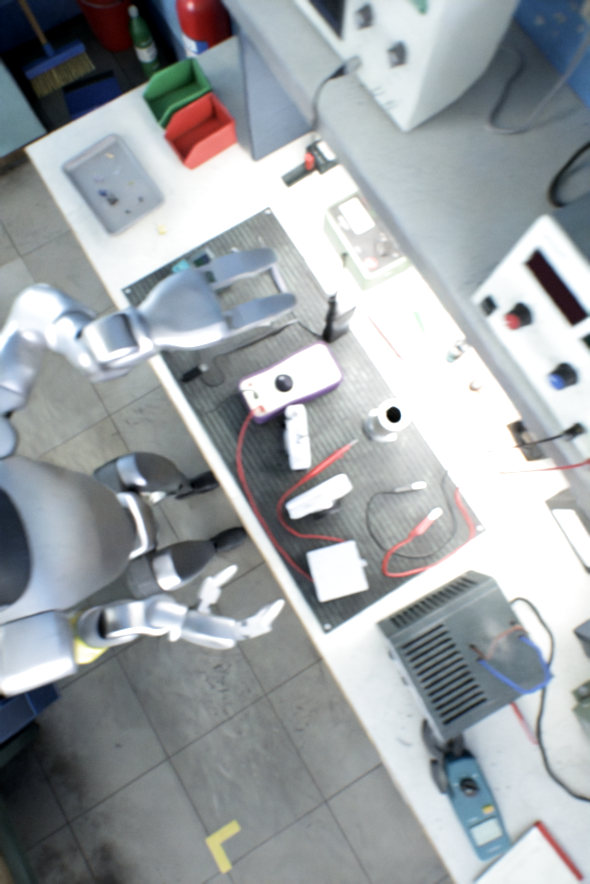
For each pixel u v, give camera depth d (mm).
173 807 1463
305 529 785
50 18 1909
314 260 866
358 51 516
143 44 1749
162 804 1465
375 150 541
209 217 884
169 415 1665
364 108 550
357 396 820
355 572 747
